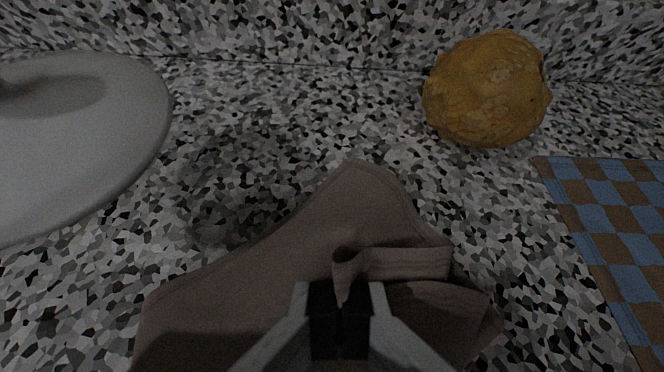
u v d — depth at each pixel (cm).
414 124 18.7
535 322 12.3
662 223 15.6
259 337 9.0
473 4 17.5
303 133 17.6
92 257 12.5
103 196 6.8
